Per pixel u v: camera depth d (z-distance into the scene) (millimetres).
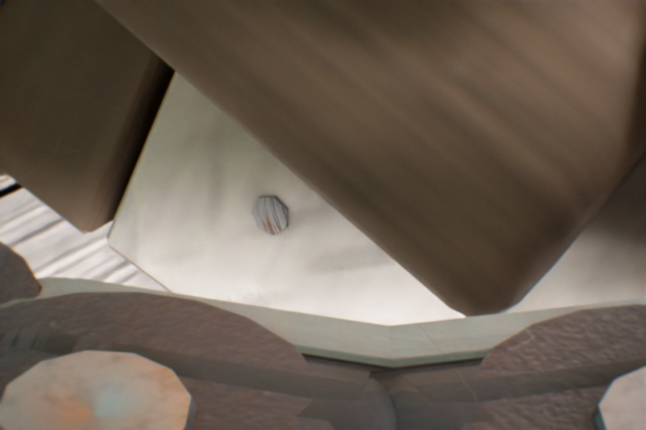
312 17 168
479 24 158
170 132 228
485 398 51
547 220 163
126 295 56
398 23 163
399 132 167
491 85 160
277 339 54
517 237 165
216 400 50
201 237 232
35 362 52
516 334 55
